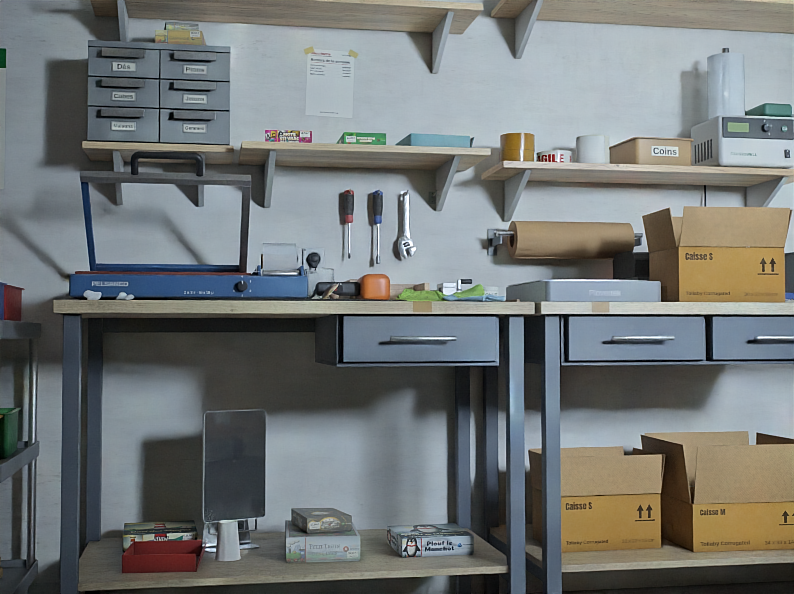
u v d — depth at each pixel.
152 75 3.051
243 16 3.235
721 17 3.456
